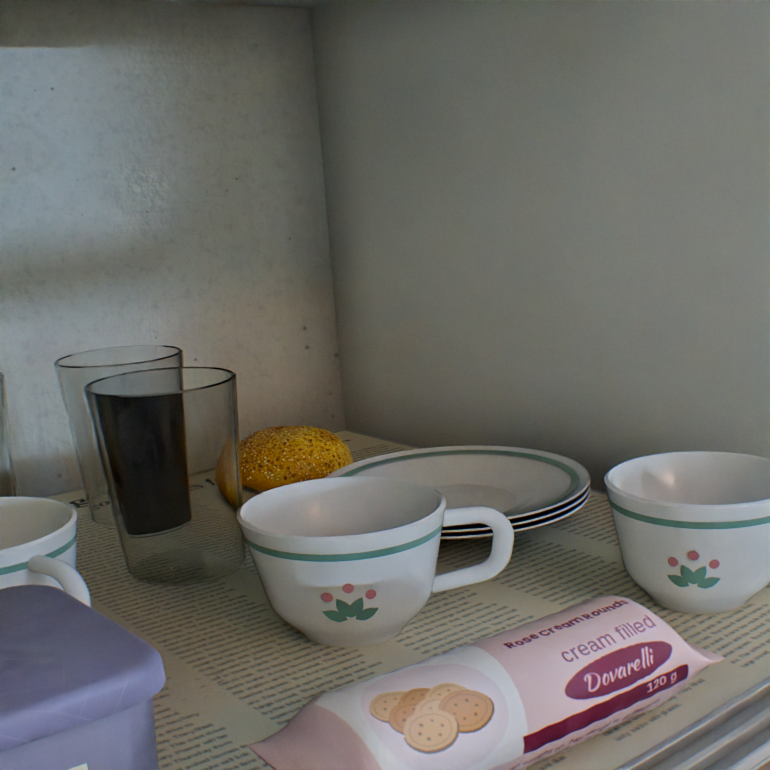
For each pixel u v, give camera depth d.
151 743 0.272
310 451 0.579
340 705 0.259
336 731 0.256
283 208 0.678
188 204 0.635
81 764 0.255
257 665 0.369
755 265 0.452
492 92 0.553
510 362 0.593
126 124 0.600
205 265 0.650
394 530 0.356
